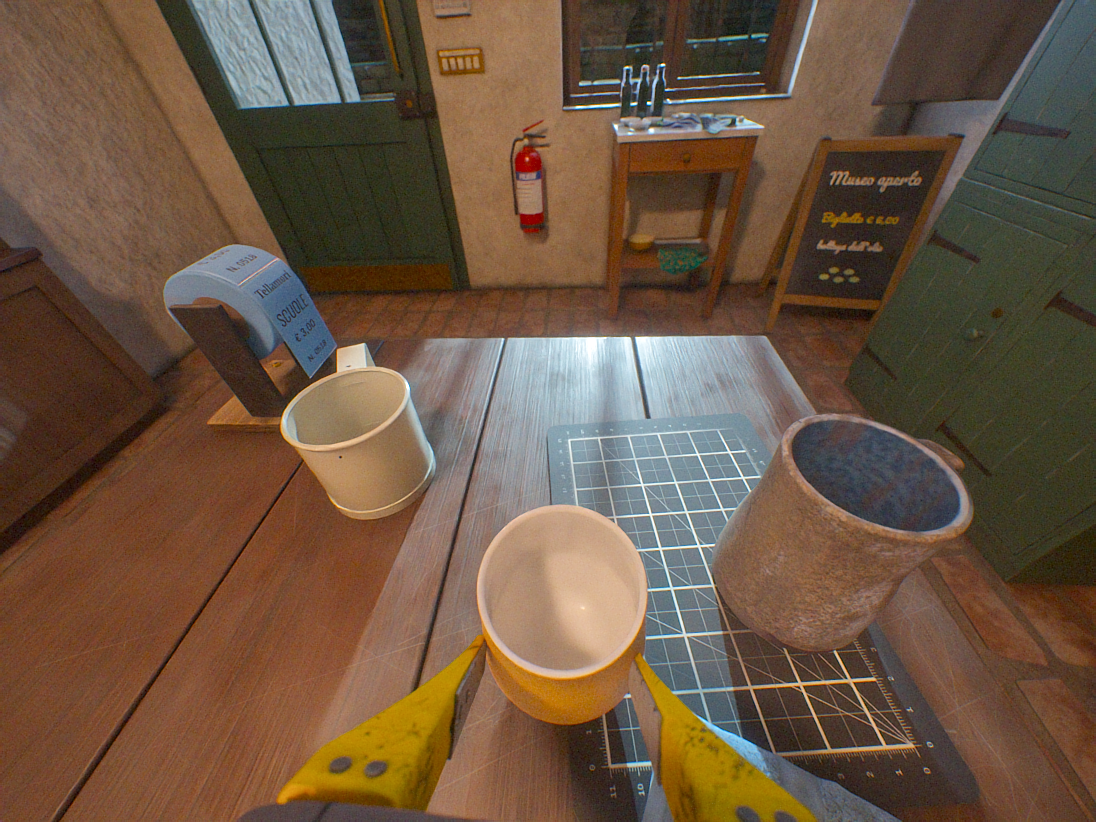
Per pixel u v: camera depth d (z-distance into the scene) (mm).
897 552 146
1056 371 961
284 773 186
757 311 2245
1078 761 823
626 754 182
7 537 1332
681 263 2023
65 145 1694
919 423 1345
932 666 204
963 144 1648
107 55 1844
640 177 2145
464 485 306
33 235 1595
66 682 219
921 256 1340
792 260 1884
